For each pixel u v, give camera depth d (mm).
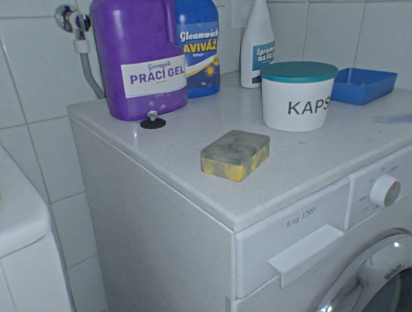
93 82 803
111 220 778
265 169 493
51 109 812
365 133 594
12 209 446
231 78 963
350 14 870
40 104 795
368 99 719
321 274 567
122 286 858
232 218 397
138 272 730
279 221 440
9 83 750
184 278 552
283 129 612
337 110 700
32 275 448
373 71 802
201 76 790
